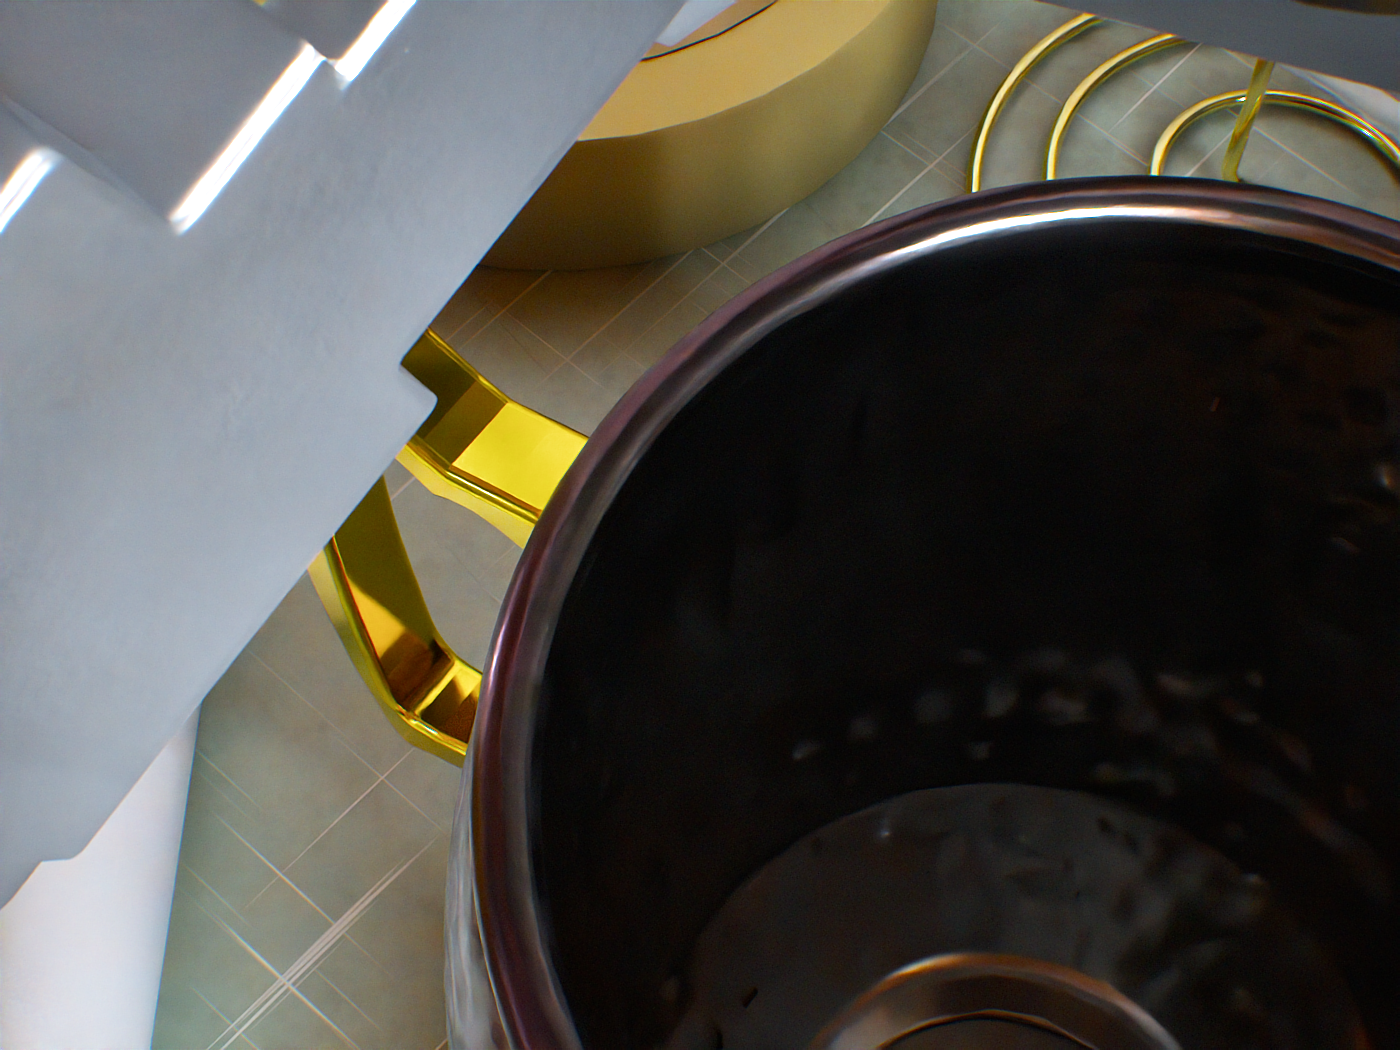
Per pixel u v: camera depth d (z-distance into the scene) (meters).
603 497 0.146
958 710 0.226
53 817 0.071
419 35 0.061
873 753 0.228
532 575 0.143
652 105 0.261
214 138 0.059
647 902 0.218
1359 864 0.219
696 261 0.280
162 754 0.235
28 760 0.069
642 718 0.204
